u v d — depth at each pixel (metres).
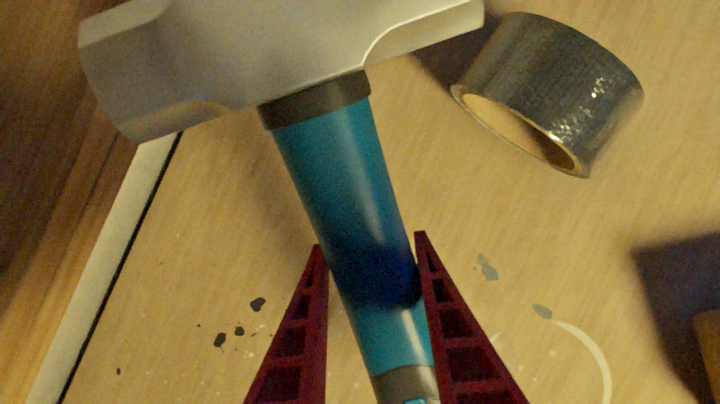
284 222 0.382
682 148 0.319
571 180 0.334
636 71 0.329
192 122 0.142
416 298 0.157
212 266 0.394
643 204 0.322
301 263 0.376
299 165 0.143
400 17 0.126
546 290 0.333
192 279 0.398
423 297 0.152
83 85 0.199
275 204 0.385
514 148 0.345
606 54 0.248
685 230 0.315
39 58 0.205
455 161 0.354
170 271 0.403
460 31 0.132
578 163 0.272
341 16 0.126
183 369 0.394
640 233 0.321
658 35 0.328
